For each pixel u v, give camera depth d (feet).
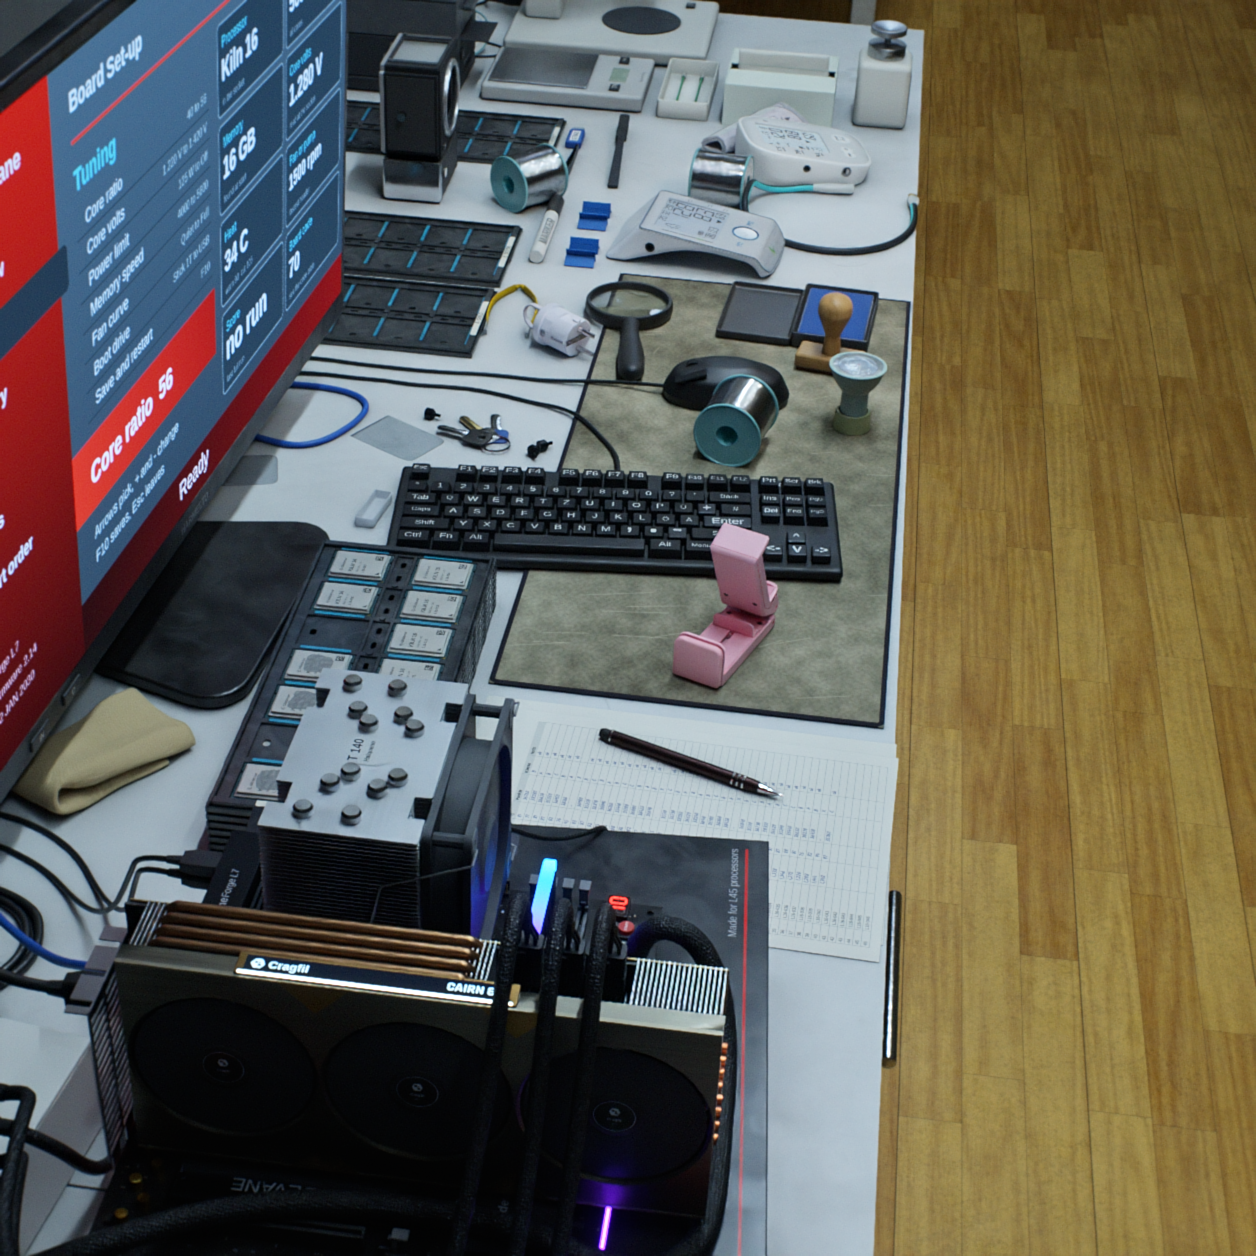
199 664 5.101
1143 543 10.391
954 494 10.694
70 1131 3.831
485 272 6.988
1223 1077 7.516
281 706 4.814
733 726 5.063
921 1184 7.066
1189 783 8.871
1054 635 9.715
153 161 4.486
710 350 6.607
